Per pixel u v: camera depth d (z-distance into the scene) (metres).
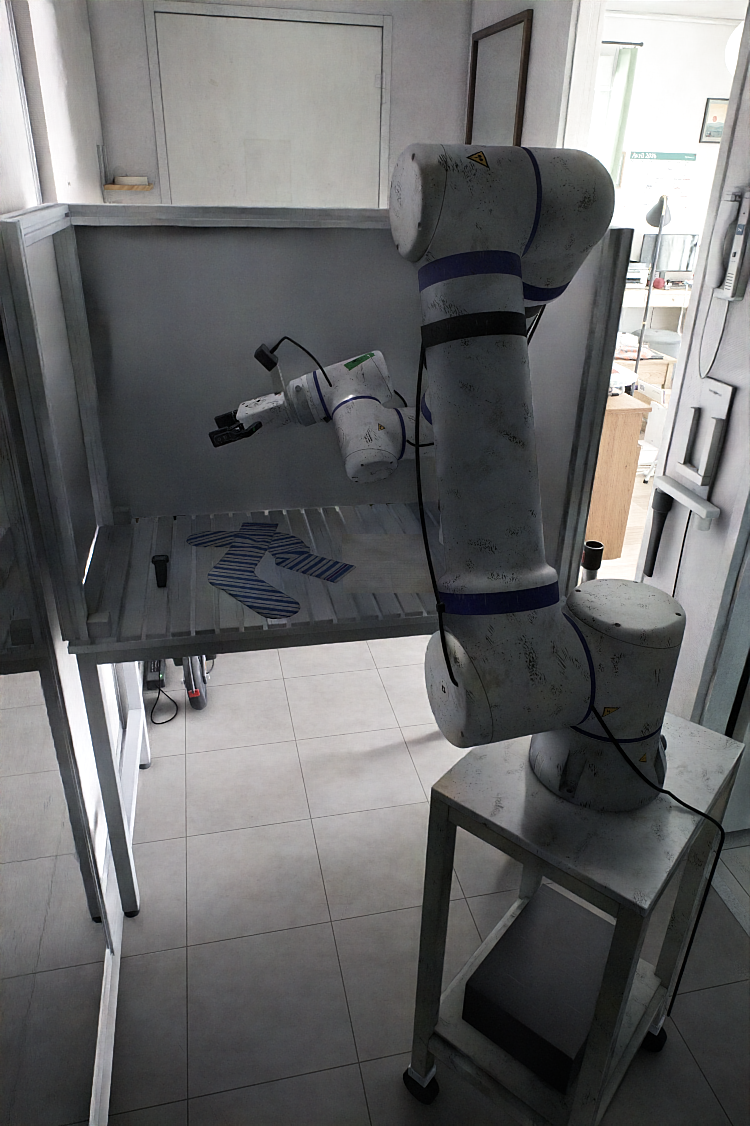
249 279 1.763
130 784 1.903
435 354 0.967
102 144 2.851
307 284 1.794
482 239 0.924
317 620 1.544
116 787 1.641
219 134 2.964
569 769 1.113
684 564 1.902
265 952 1.748
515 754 1.198
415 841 2.047
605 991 1.047
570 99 2.301
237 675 2.691
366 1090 1.492
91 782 1.812
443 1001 1.425
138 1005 1.631
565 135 2.344
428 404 1.418
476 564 0.969
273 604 1.587
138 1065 1.523
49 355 1.495
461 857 2.003
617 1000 1.038
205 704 2.465
